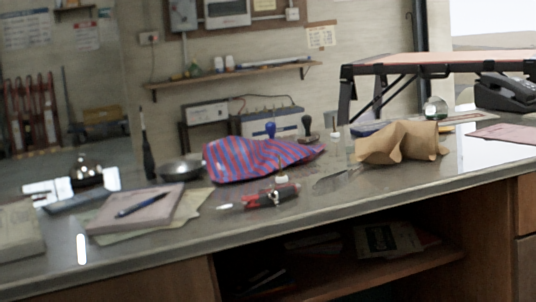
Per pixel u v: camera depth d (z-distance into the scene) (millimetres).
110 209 923
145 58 3913
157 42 3910
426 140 1199
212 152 1157
